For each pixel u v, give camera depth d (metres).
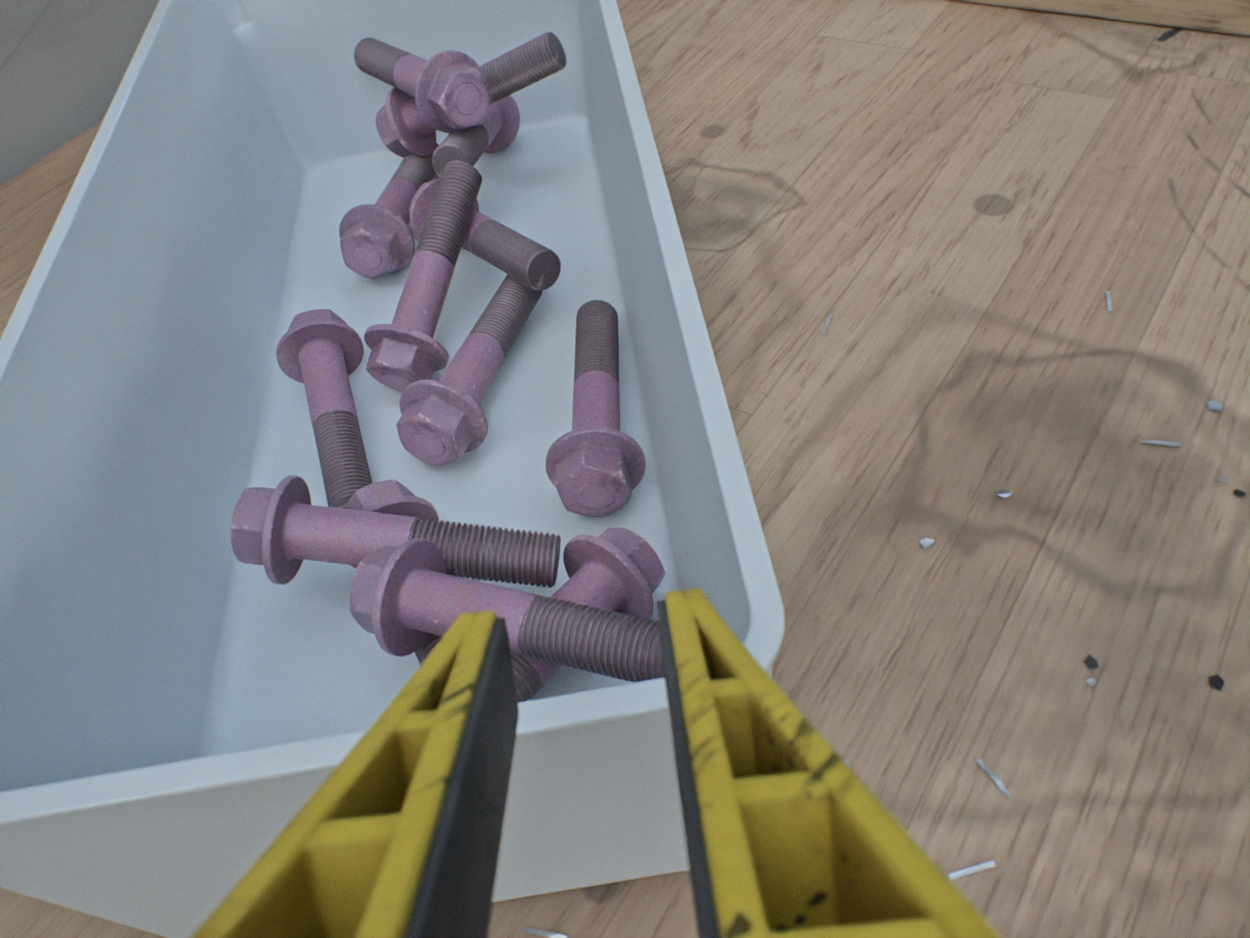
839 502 0.271
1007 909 0.197
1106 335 0.297
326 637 0.261
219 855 0.164
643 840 0.187
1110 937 0.191
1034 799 0.211
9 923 0.227
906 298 0.321
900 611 0.245
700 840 0.063
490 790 0.086
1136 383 0.283
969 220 0.342
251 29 0.383
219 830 0.154
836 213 0.356
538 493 0.283
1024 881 0.200
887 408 0.291
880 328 0.313
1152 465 0.263
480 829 0.079
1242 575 0.238
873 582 0.252
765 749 0.079
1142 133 0.360
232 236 0.331
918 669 0.234
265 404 0.324
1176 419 0.272
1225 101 0.366
